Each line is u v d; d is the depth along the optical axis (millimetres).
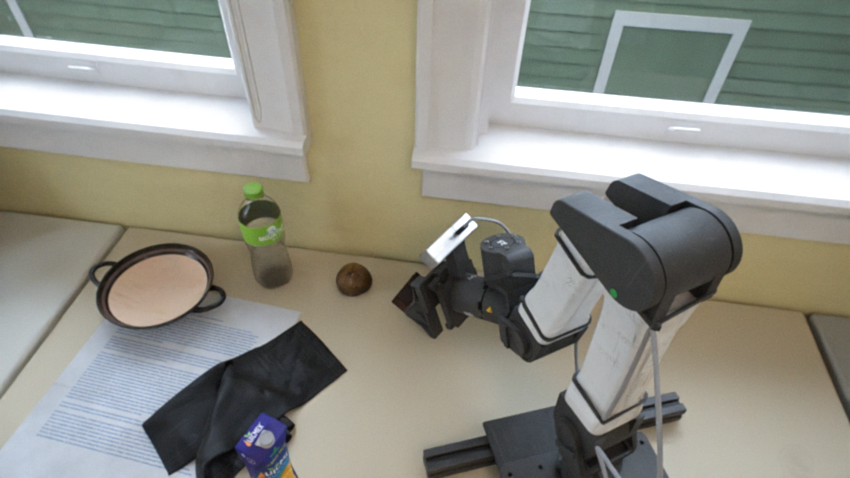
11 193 1054
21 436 771
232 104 881
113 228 1052
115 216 1056
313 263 1000
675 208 469
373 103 795
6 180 1031
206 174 943
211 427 760
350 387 830
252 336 889
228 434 758
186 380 833
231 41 828
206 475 718
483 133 838
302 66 771
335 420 794
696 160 803
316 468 747
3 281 959
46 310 918
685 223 437
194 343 878
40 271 976
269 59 754
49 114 852
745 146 822
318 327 904
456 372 851
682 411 779
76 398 811
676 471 754
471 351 878
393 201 922
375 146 848
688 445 779
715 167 792
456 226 749
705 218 441
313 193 936
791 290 927
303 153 822
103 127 844
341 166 886
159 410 786
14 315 911
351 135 840
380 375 845
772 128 796
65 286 954
